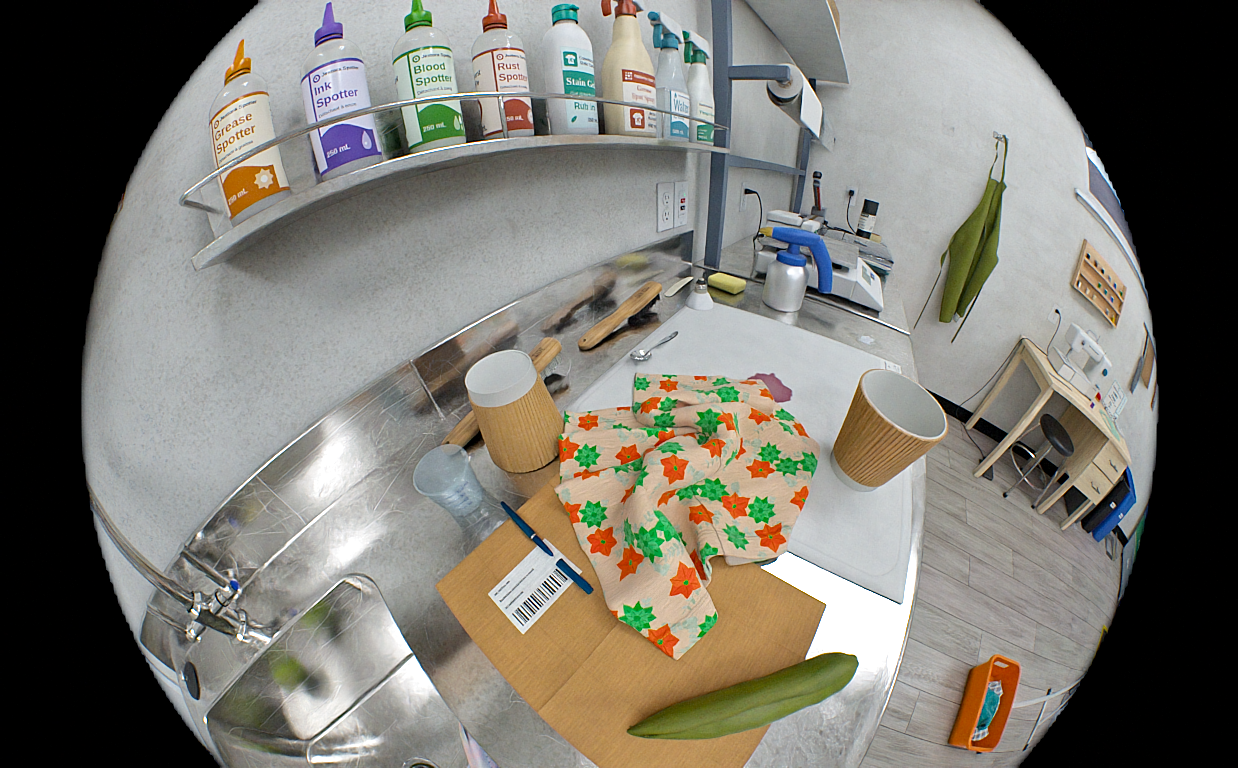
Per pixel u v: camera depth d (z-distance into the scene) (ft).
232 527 0.577
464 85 0.730
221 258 0.331
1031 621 1.364
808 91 1.486
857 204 4.114
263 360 0.634
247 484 0.630
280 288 0.610
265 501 0.701
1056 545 1.869
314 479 0.872
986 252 2.632
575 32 0.692
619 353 1.617
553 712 0.522
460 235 1.066
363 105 0.425
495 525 0.928
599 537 0.863
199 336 0.409
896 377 0.832
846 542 0.781
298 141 0.433
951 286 3.406
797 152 4.224
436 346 1.153
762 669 0.563
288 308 0.657
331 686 0.711
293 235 0.578
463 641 0.653
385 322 0.975
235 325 0.515
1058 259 1.593
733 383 1.337
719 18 1.148
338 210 0.662
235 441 0.596
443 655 0.616
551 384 1.456
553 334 1.681
